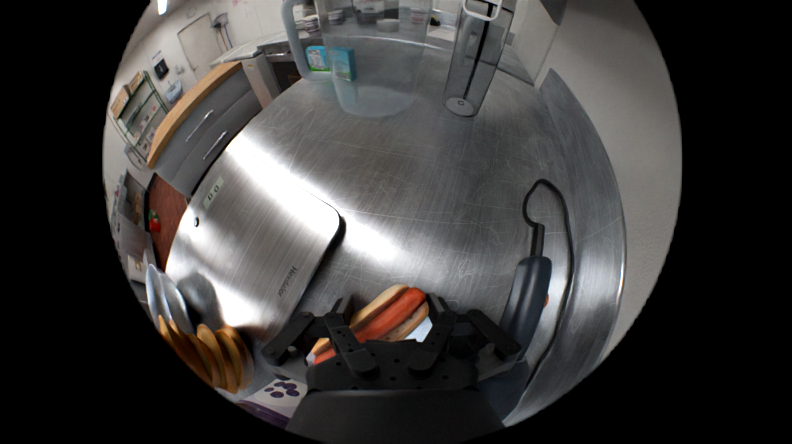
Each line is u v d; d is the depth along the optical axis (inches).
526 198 7.19
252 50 36.06
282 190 6.95
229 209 6.03
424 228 6.92
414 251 6.35
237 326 2.90
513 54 25.44
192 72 54.54
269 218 6.11
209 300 3.06
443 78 14.43
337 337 2.19
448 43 22.44
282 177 7.35
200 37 45.41
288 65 50.25
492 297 4.90
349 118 10.78
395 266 5.98
